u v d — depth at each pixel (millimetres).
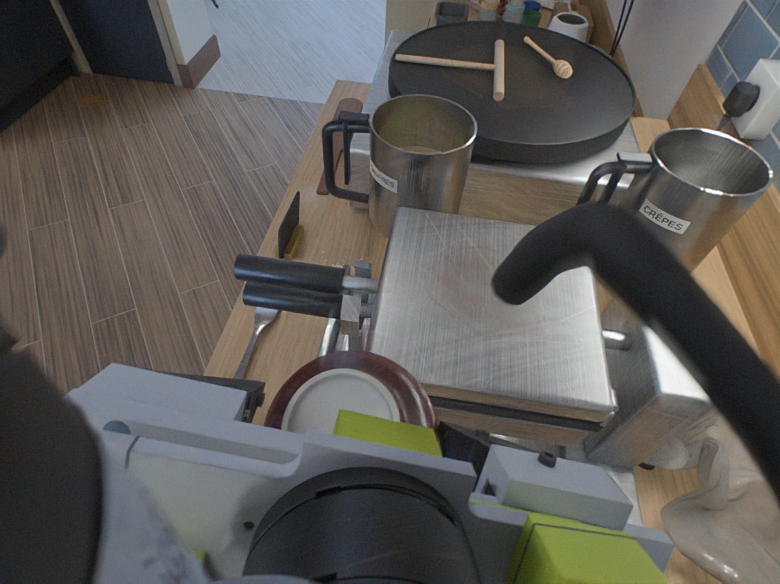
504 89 745
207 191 2159
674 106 999
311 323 652
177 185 2175
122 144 2345
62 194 2101
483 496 149
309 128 2507
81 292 1774
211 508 115
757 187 526
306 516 102
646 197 542
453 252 451
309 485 113
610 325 496
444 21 1542
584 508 148
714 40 926
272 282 442
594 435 495
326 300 466
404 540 94
